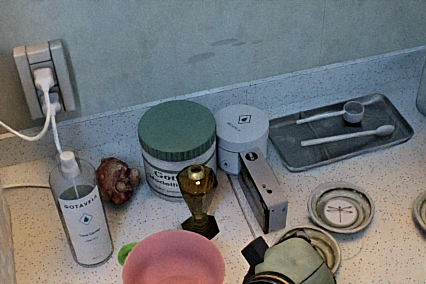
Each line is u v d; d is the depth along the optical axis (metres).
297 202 0.925
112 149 1.018
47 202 0.939
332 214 0.895
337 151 0.996
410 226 0.885
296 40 1.016
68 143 1.001
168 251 0.827
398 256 0.848
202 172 0.805
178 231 0.810
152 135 0.878
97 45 0.913
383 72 1.101
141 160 0.998
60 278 0.839
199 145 0.861
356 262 0.844
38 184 0.959
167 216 0.913
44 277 0.841
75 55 0.913
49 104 0.832
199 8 0.922
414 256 0.847
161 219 0.909
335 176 0.960
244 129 0.935
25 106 0.947
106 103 0.990
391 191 0.934
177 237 0.815
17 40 0.868
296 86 1.063
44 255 0.867
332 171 0.968
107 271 0.846
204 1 0.916
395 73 1.111
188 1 0.908
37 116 0.938
